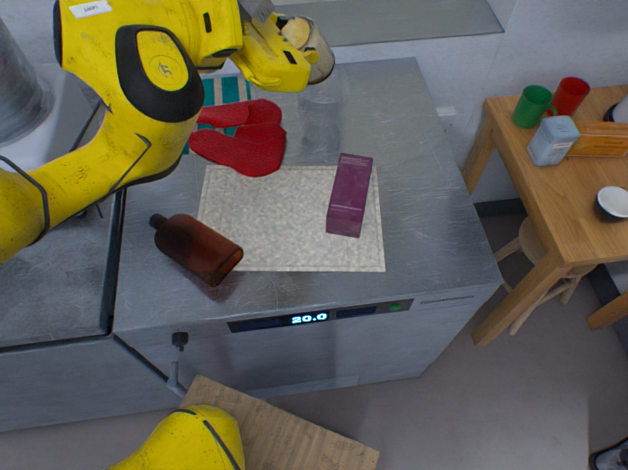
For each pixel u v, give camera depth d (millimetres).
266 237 906
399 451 1515
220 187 973
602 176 1199
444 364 1669
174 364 1006
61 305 823
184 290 849
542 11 1153
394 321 979
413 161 1018
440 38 1181
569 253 1075
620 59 1329
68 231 907
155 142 486
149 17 476
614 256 1073
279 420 837
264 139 1036
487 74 1309
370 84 1155
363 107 1110
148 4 481
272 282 858
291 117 1092
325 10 1236
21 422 1328
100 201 526
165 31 464
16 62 734
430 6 1246
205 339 913
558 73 1343
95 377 1051
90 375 1033
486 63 1274
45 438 1535
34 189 439
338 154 1029
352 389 1622
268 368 1166
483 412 1581
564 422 1563
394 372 1438
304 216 933
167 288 852
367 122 1083
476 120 1472
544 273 1186
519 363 1672
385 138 1055
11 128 773
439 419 1568
